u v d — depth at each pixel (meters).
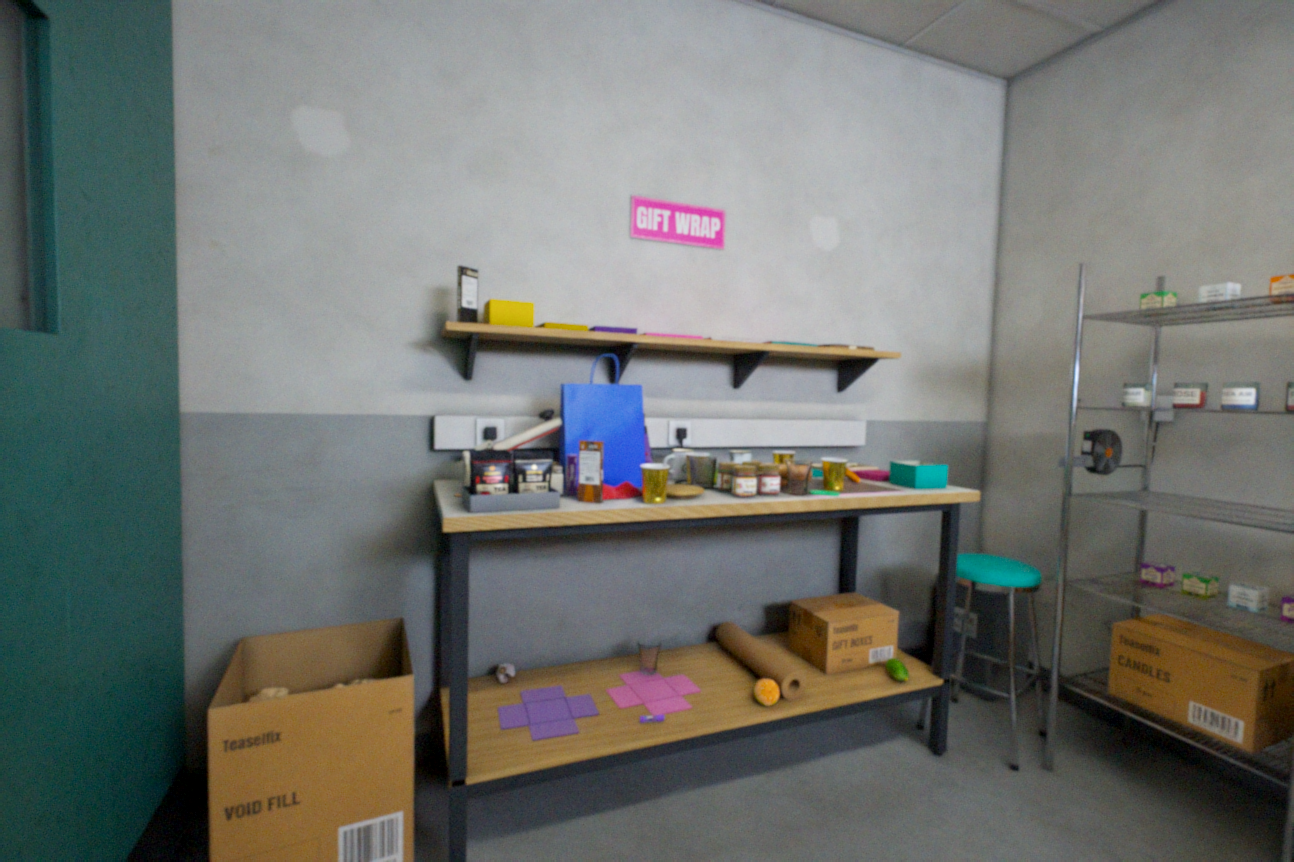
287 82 1.638
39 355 0.929
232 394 1.635
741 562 2.282
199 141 1.573
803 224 2.290
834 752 2.008
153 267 1.339
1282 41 1.804
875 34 2.328
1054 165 2.443
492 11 1.823
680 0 2.048
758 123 2.190
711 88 2.111
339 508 1.752
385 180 1.743
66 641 1.004
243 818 1.286
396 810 1.424
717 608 2.255
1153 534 2.114
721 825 1.651
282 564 1.706
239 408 1.643
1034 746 2.075
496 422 1.844
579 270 1.975
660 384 2.110
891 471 2.016
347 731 1.366
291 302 1.674
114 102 1.161
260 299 1.646
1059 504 2.420
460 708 1.395
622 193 2.014
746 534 2.282
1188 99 2.022
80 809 1.049
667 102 2.053
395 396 1.789
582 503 1.516
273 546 1.695
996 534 2.680
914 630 2.640
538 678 1.909
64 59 0.993
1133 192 2.175
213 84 1.576
